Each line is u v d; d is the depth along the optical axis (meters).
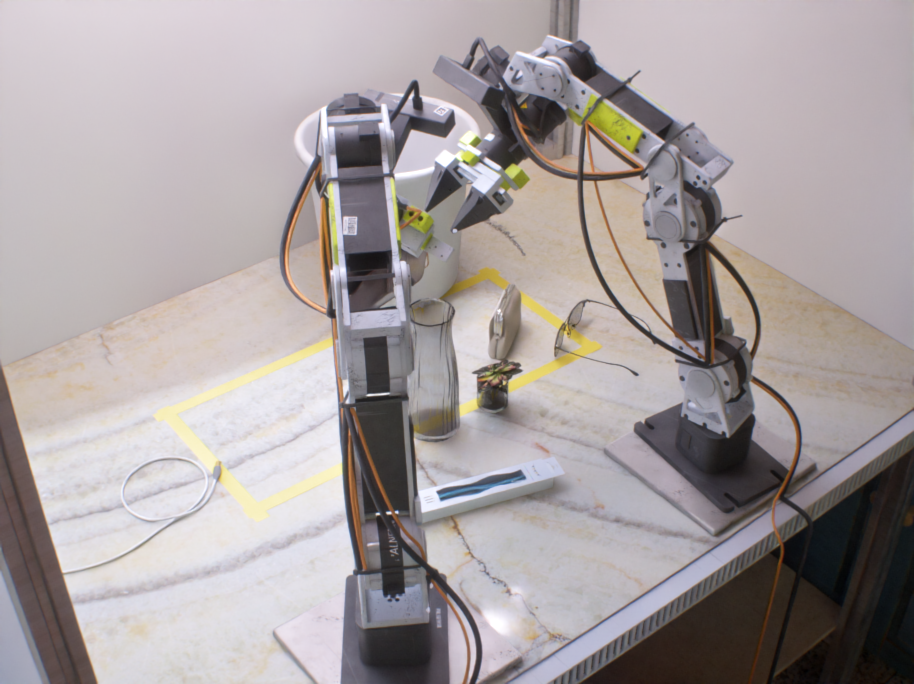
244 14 1.906
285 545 1.624
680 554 1.608
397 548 1.361
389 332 1.274
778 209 2.094
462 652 1.466
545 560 1.602
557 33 2.337
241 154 2.035
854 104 1.874
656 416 1.802
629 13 2.203
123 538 1.630
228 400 1.866
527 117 1.627
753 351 1.652
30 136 1.772
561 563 1.598
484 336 1.996
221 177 2.032
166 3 1.809
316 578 1.577
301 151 1.916
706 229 1.552
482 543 1.628
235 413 1.842
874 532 2.113
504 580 1.575
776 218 2.106
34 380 1.904
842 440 1.787
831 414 1.835
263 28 1.941
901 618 2.340
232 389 1.887
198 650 1.478
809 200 2.028
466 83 1.545
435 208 1.934
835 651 2.309
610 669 2.210
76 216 1.890
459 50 2.225
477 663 1.359
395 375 1.318
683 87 2.167
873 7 1.772
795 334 1.999
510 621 1.519
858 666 2.489
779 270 2.147
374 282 1.618
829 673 2.349
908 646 2.352
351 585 1.539
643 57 2.219
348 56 2.075
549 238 2.234
